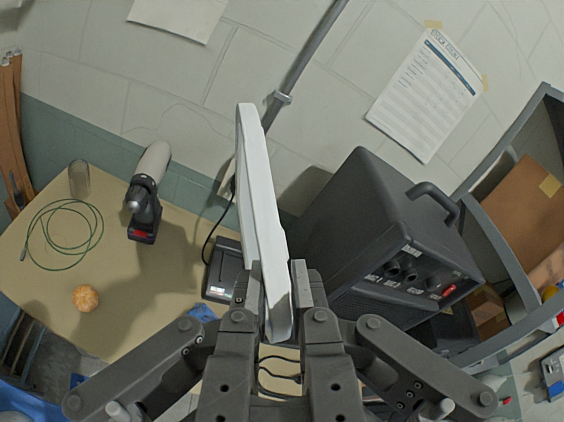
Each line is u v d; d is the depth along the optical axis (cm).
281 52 38.8
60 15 25.9
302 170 56.4
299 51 38.5
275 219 10.2
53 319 27.6
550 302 20.5
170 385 6.1
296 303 8.4
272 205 10.3
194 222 65.3
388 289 34.3
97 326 33.1
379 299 32.9
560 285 32.6
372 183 32.9
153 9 31.1
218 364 5.2
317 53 38.5
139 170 37.4
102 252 44.0
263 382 42.9
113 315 36.7
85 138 51.3
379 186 31.5
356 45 36.5
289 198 62.2
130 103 45.6
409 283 33.5
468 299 76.0
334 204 41.3
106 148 53.7
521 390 54.5
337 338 6.6
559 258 28.3
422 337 51.3
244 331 6.9
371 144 50.4
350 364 5.2
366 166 36.2
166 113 47.7
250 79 42.8
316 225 44.6
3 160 36.4
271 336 9.9
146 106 46.3
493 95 36.6
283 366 48.0
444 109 42.0
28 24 23.3
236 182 25.8
